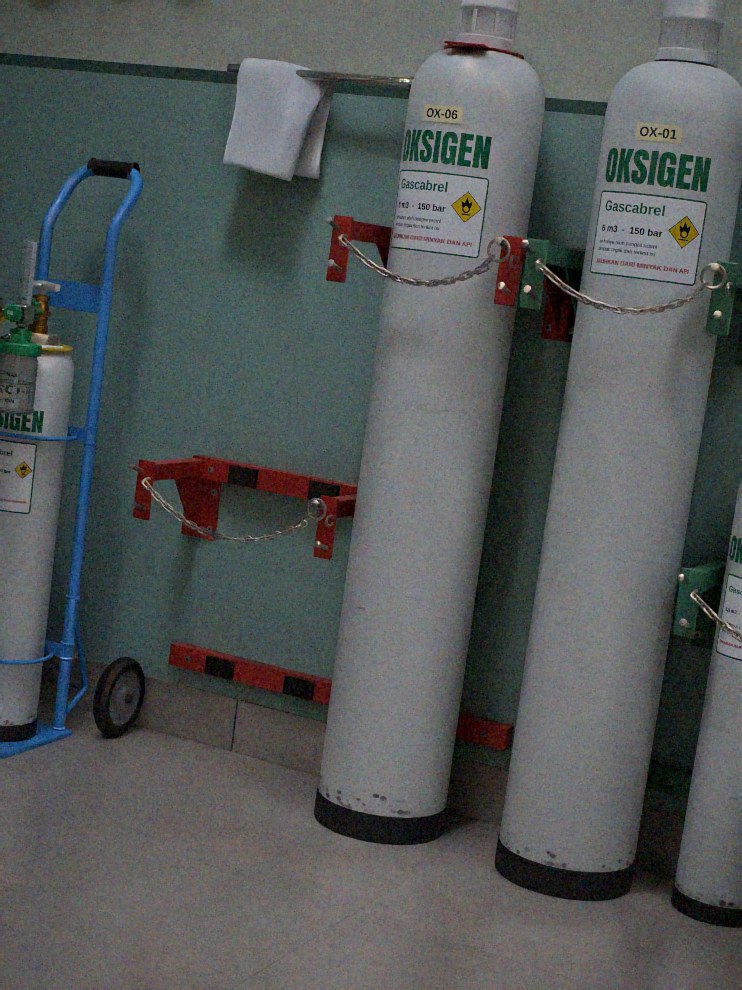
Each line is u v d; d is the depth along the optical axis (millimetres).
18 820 2699
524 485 2932
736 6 2722
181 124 3187
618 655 2621
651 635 2638
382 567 2766
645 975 2411
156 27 3198
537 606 2695
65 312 3329
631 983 2376
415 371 2719
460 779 3013
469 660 2998
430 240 2692
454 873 2720
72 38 3282
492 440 2784
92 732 3222
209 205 3171
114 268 3064
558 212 2874
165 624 3273
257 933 2378
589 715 2633
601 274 2587
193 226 3189
